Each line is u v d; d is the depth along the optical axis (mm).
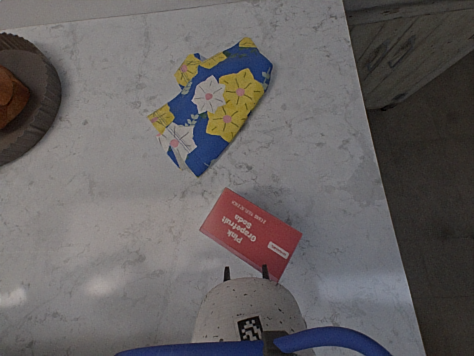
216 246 278
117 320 267
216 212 201
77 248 292
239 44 341
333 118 307
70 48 376
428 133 1207
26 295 283
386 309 247
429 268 1052
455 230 1083
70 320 271
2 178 326
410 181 1154
